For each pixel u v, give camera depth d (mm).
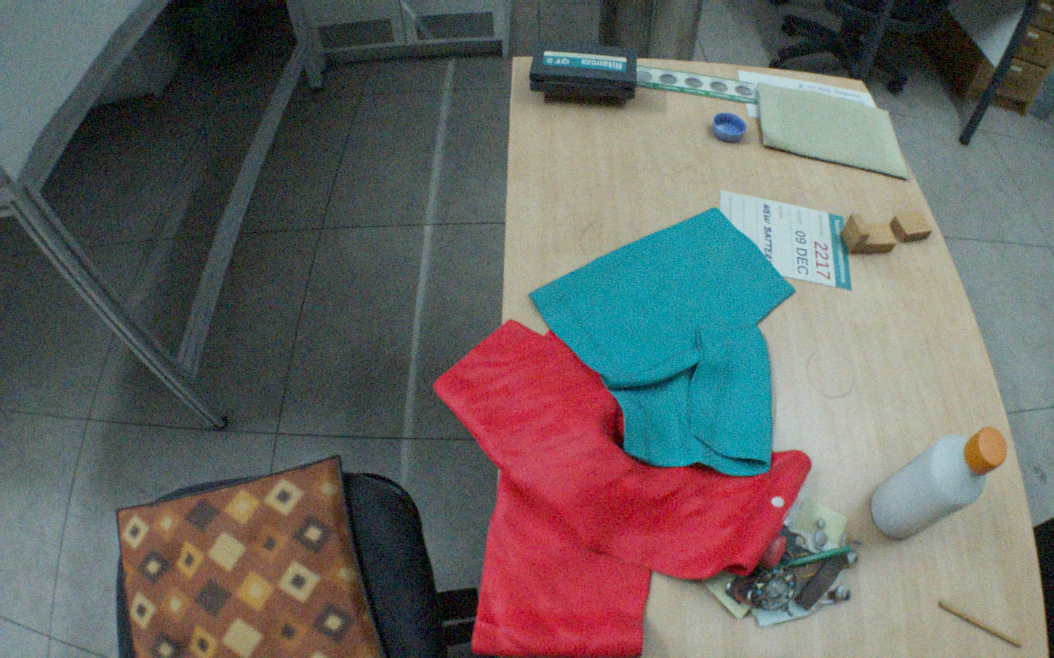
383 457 1293
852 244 602
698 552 449
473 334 1451
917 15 1551
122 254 1614
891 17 1594
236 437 1312
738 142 700
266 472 1269
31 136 627
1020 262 1570
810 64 2062
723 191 655
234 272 1561
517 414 505
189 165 1806
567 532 464
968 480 357
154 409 1345
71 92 709
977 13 1598
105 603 1078
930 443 495
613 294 582
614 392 506
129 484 1238
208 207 1696
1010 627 392
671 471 478
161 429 1317
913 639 402
